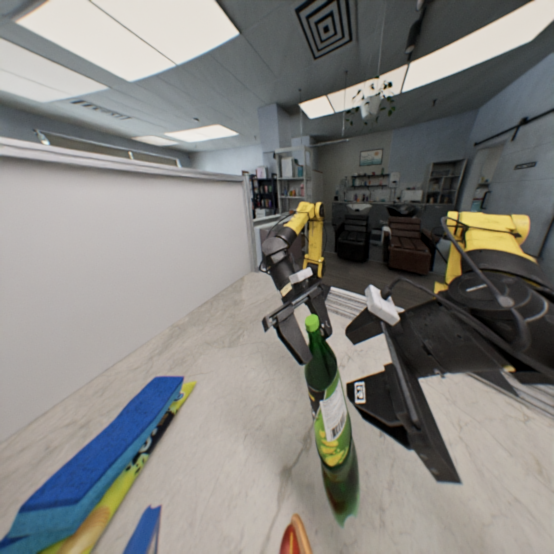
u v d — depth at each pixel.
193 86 2.581
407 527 0.287
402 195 3.997
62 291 0.410
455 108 3.384
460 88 2.778
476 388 0.423
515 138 2.468
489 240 0.256
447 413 0.378
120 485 0.310
